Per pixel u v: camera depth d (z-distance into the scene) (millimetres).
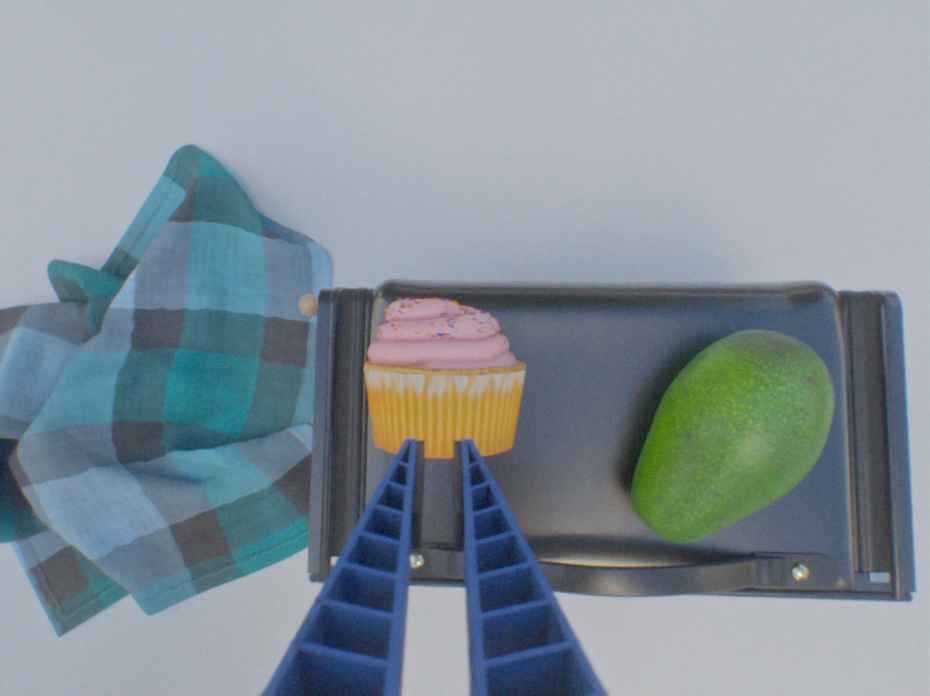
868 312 268
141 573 431
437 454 220
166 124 475
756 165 447
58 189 475
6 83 485
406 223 458
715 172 449
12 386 418
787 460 213
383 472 271
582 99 459
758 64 454
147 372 425
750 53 455
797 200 443
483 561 125
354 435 275
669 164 451
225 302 456
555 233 451
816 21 455
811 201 443
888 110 446
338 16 475
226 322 456
